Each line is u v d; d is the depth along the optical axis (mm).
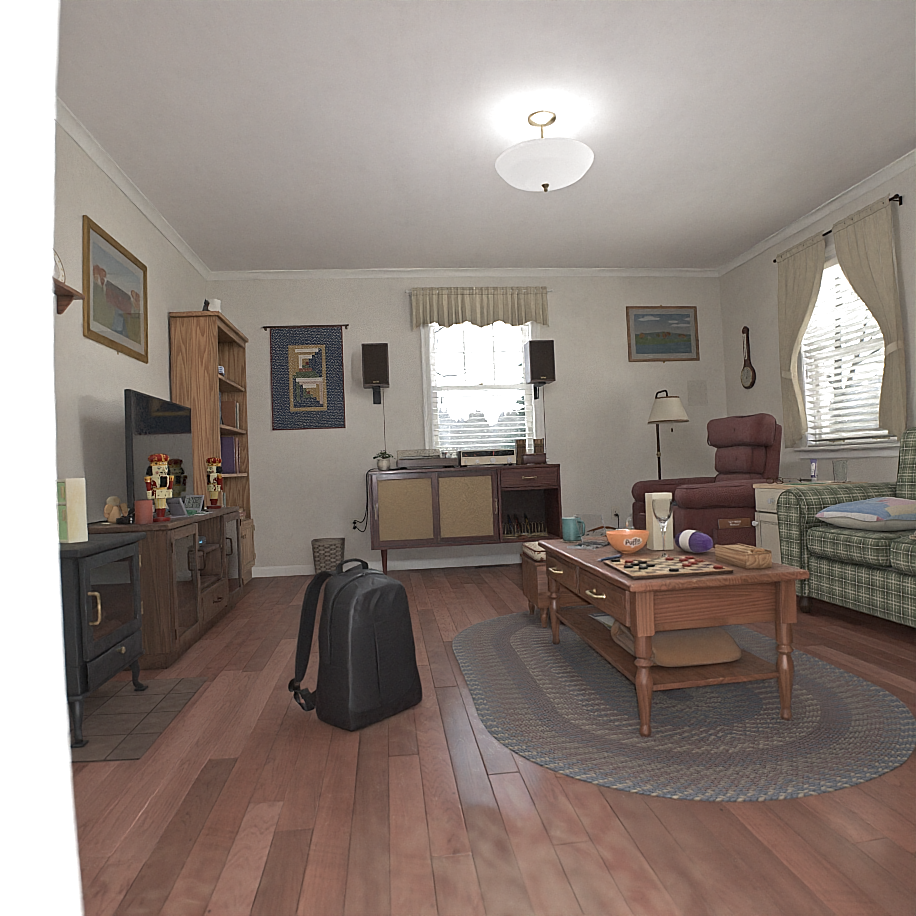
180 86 2506
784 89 2678
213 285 4951
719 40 2345
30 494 430
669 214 4113
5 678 388
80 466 2775
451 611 3522
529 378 5015
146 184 3359
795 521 3065
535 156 2715
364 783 1600
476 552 5123
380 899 1145
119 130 2801
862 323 3802
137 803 1511
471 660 2599
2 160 401
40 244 450
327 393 5014
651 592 1793
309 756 1765
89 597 1919
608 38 2330
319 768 1690
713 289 5396
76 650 1859
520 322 5115
